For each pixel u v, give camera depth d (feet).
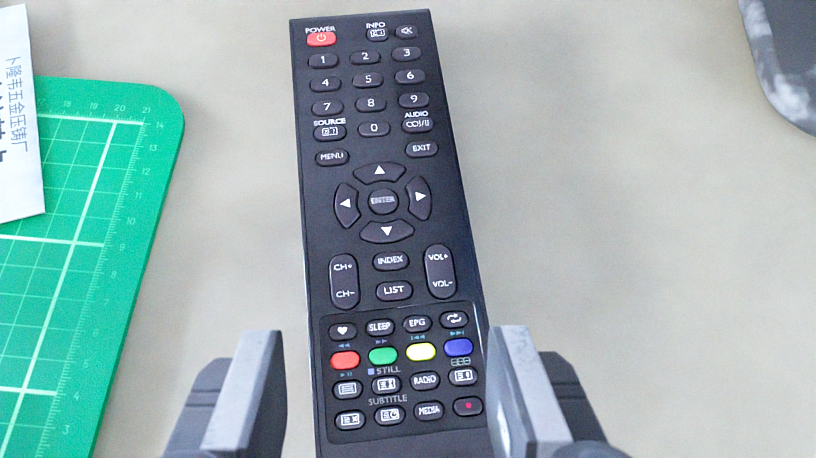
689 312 0.753
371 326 0.666
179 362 0.721
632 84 0.896
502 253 0.783
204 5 0.950
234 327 0.739
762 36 0.882
